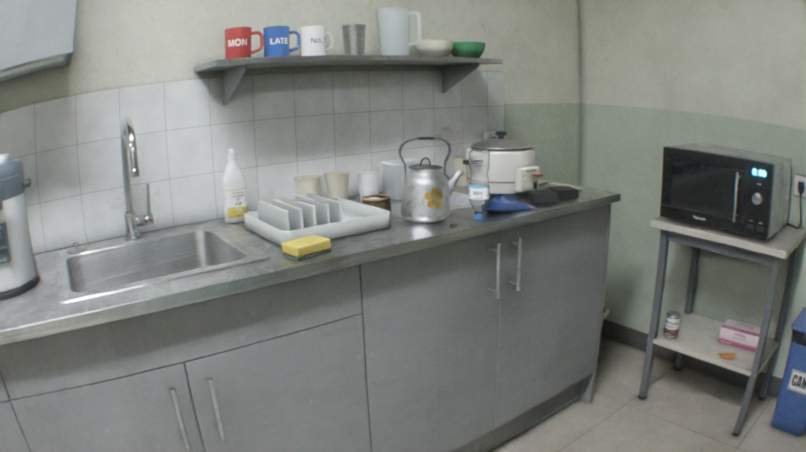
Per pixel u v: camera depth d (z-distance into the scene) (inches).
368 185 74.23
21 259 40.94
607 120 104.28
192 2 60.21
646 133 97.60
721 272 88.90
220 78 64.69
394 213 68.43
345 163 78.12
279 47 61.15
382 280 57.07
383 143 81.35
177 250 60.91
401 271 58.36
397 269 57.99
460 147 90.52
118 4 54.23
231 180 64.30
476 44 78.20
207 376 47.00
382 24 77.42
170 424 45.27
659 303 83.13
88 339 39.51
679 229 76.82
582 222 76.61
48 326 35.67
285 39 61.39
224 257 58.73
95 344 39.97
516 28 93.75
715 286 90.29
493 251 66.31
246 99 67.41
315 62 64.66
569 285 77.47
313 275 52.03
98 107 55.77
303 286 51.58
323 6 71.24
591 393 88.26
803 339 65.35
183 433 44.46
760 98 76.31
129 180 57.40
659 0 88.27
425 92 84.18
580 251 77.60
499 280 65.34
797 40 66.20
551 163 105.75
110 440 41.55
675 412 82.40
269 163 71.13
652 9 90.09
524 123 99.09
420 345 62.00
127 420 42.52
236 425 49.58
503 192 76.29
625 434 78.55
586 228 77.50
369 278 56.03
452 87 87.20
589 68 105.13
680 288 96.75
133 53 57.19
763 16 70.93
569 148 108.47
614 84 101.18
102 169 57.65
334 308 54.14
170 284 44.47
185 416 46.14
